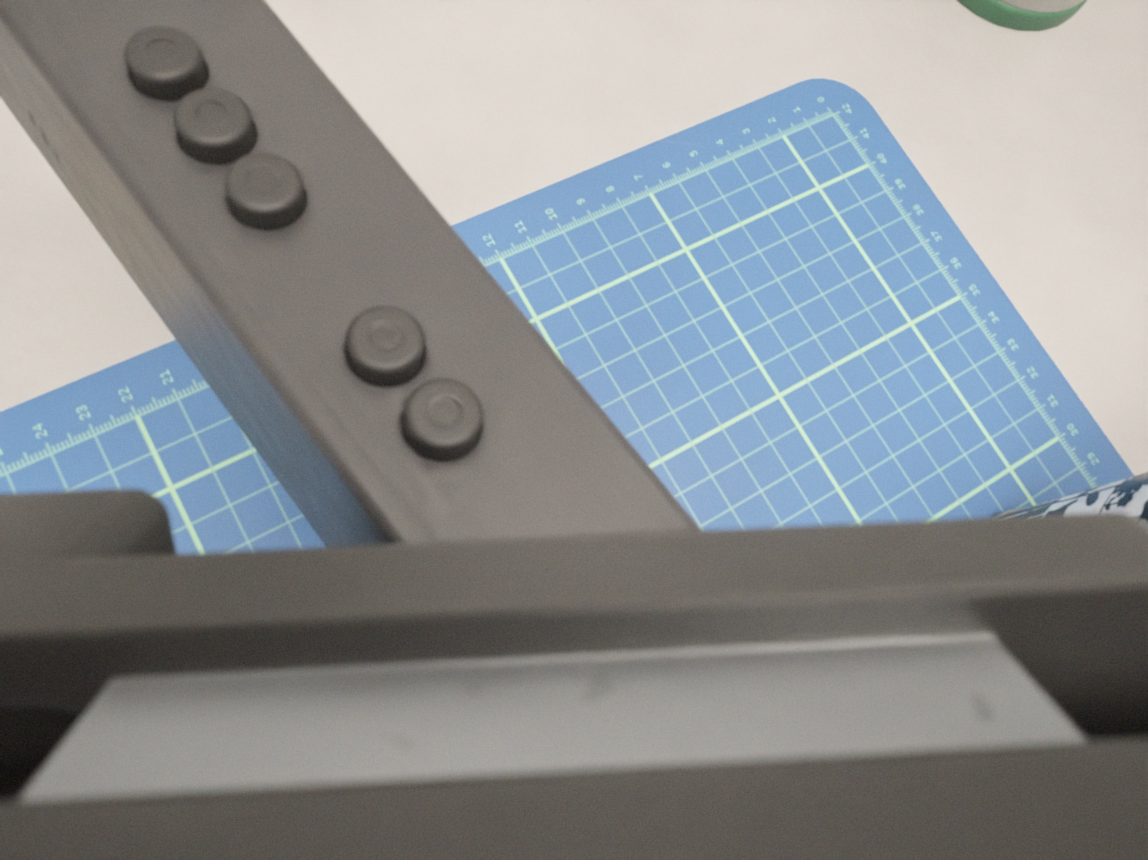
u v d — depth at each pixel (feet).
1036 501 0.782
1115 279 0.886
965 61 0.940
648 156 0.820
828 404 0.774
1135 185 0.930
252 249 0.271
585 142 0.822
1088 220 0.904
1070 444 0.807
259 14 0.306
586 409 0.275
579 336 0.751
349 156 0.292
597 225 0.787
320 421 0.254
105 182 0.306
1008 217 0.886
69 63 0.282
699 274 0.791
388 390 0.263
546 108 0.826
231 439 0.672
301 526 0.662
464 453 0.260
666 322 0.770
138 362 0.677
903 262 0.835
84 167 0.332
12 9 0.285
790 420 0.763
